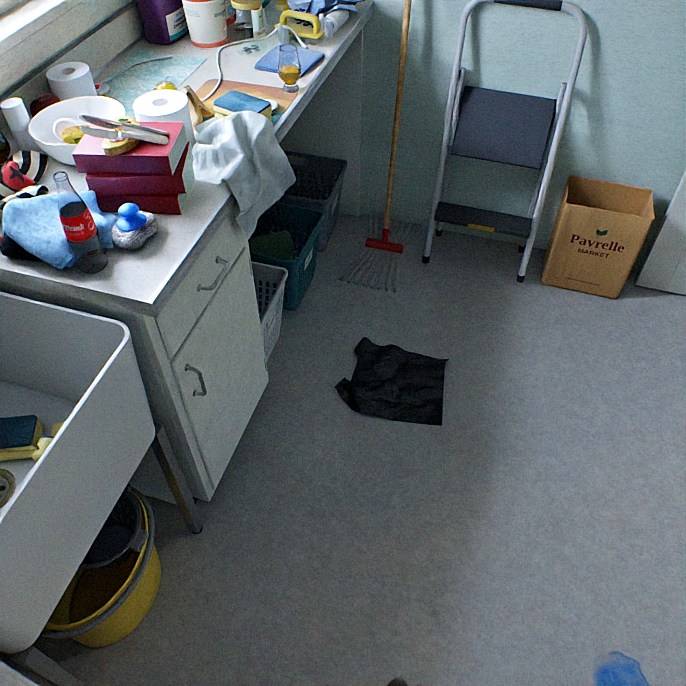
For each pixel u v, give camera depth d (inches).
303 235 104.99
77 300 47.72
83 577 67.42
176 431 59.01
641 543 70.17
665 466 76.74
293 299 92.18
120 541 63.95
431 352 89.01
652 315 93.90
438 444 78.97
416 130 94.97
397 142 91.37
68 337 49.72
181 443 60.59
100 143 49.06
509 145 87.11
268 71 68.45
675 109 81.06
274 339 88.47
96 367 51.59
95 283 46.14
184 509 66.27
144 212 49.46
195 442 61.77
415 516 72.53
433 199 94.45
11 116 53.36
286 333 91.38
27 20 55.89
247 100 59.91
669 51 76.15
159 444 56.16
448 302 95.61
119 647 62.82
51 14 57.96
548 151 89.18
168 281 46.35
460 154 89.02
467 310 94.50
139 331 48.28
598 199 92.47
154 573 64.66
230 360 64.69
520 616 64.97
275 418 81.56
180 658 62.20
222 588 66.95
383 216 109.00
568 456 77.77
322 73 69.28
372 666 61.80
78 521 45.04
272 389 84.67
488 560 69.02
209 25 70.26
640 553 69.39
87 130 46.99
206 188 54.01
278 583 67.34
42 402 57.04
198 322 55.57
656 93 80.34
